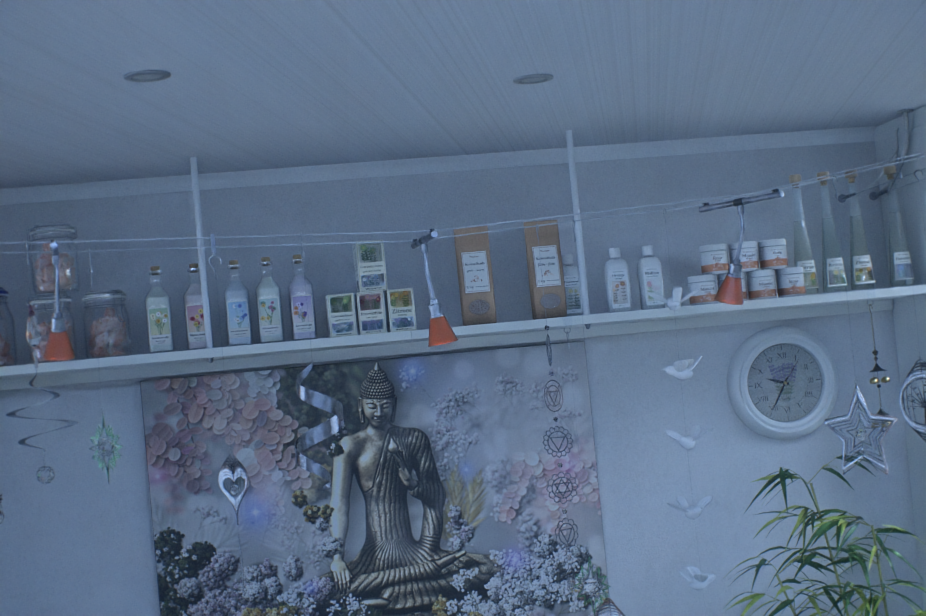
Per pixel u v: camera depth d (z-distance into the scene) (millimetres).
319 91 2924
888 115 3964
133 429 3836
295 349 3559
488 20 2458
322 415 3872
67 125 3027
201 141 3374
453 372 3927
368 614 3861
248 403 3847
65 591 3790
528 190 4017
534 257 3746
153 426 3810
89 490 3812
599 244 4037
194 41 2410
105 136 3194
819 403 4062
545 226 3774
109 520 3815
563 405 3963
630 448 4019
